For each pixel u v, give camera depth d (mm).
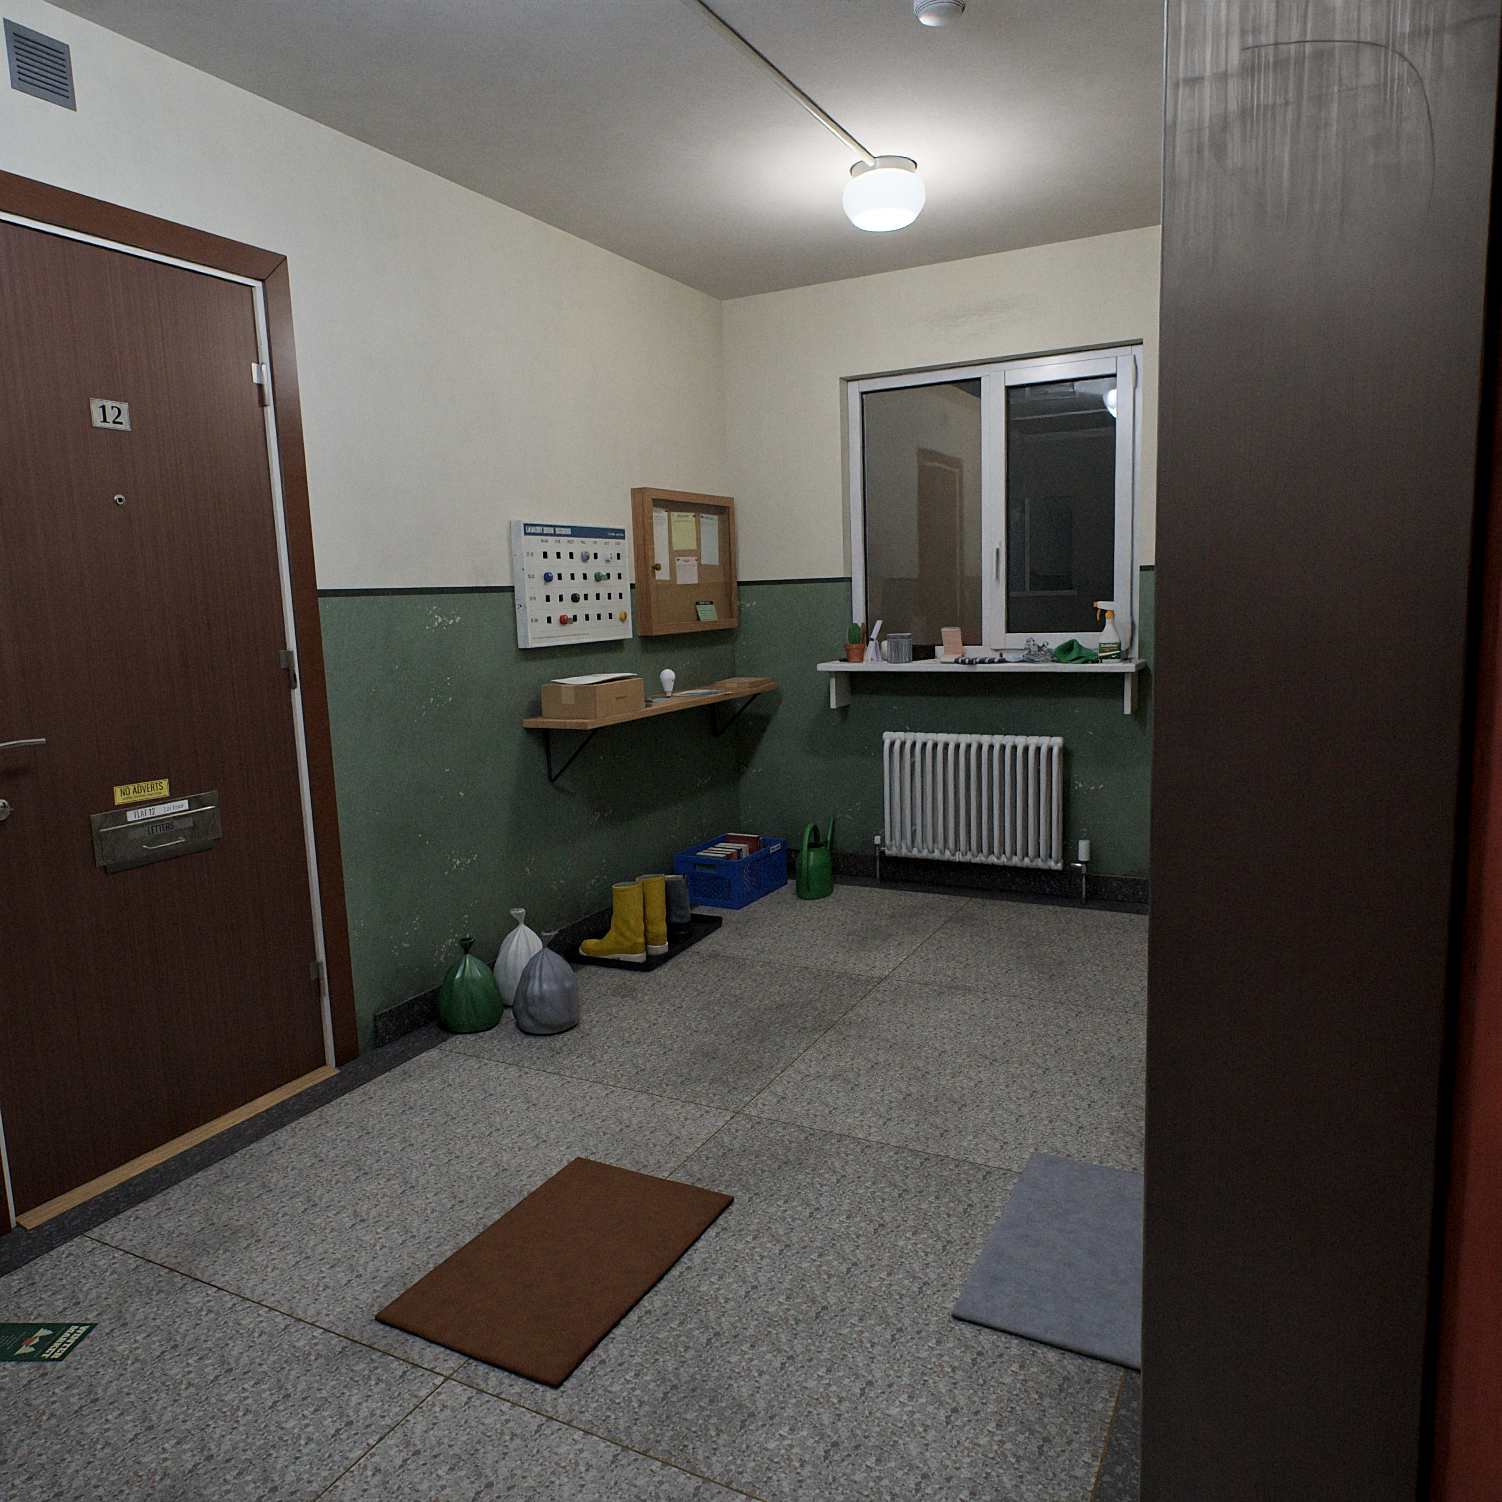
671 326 4403
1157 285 3961
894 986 3493
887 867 4761
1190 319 697
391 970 3192
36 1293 2068
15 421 2249
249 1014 2794
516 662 3635
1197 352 698
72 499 2356
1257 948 732
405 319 3150
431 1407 1740
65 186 2302
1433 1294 1191
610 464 4067
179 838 2596
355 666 3033
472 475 3418
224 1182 2443
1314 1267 745
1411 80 628
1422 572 659
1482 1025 584
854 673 4715
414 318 3181
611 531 4012
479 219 3405
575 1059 3026
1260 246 674
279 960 2869
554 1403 1739
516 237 3560
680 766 4587
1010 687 4415
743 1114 2675
